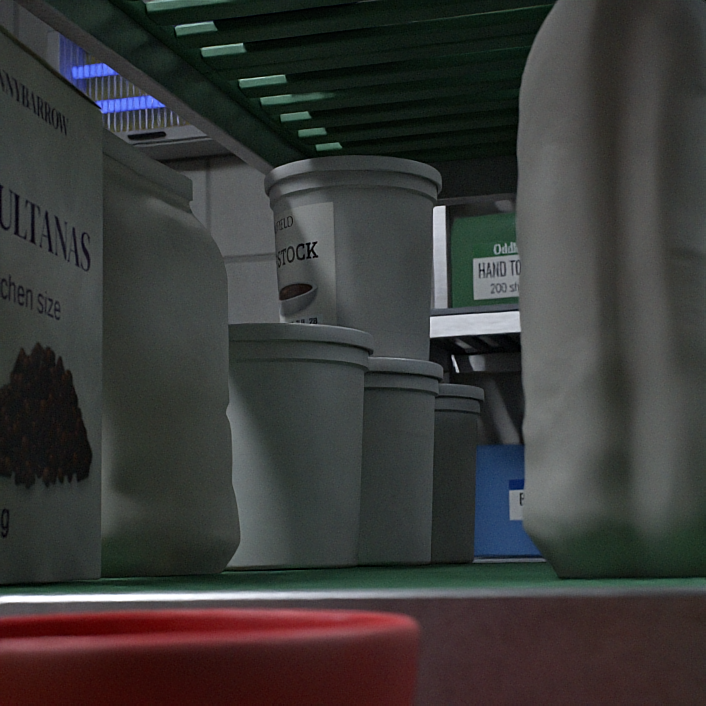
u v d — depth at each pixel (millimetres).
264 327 934
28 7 943
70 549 616
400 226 1138
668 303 466
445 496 1283
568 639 363
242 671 231
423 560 1128
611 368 469
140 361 739
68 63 3143
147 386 740
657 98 475
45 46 3257
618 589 362
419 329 1147
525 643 365
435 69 1184
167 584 506
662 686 355
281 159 1354
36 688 225
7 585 568
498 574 607
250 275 3054
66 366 617
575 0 489
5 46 574
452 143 1397
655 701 355
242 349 937
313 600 382
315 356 944
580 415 470
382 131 1353
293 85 1218
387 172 1133
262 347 936
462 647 370
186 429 760
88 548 635
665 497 458
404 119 1344
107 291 738
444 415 1288
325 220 1130
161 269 757
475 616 370
